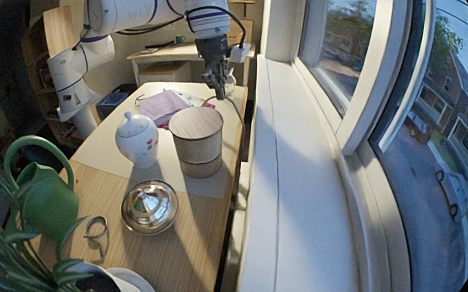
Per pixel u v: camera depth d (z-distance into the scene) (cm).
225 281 61.7
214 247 25.4
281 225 19.2
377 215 16.9
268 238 17.9
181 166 35.7
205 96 63.6
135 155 31.6
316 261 15.2
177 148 31.7
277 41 67.4
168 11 30.2
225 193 33.7
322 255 15.6
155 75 156.3
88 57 54.5
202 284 20.3
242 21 138.1
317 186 23.5
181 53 135.4
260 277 14.4
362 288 10.5
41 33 73.3
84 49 51.4
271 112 38.2
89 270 12.7
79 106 58.3
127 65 200.0
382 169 19.1
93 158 38.2
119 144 30.1
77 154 38.7
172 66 166.1
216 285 73.6
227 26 32.1
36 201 15.1
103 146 41.9
